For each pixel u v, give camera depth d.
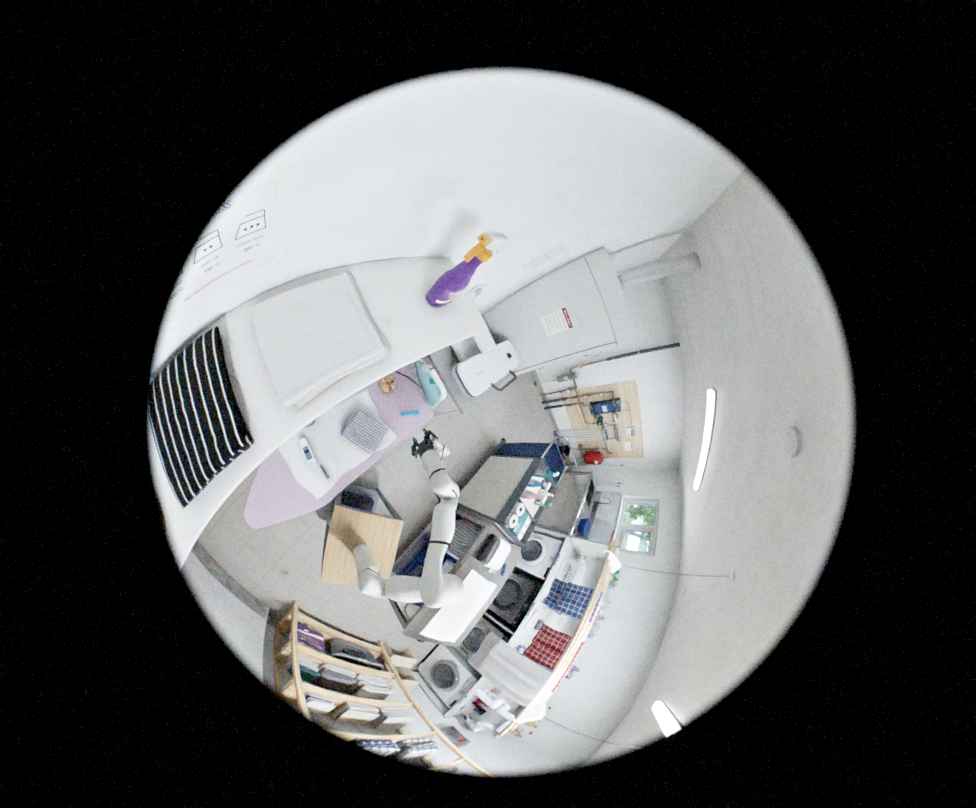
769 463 0.294
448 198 0.195
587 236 0.548
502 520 1.338
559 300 1.054
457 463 2.108
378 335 0.270
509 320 1.340
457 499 0.575
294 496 0.474
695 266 0.568
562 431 3.847
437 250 0.355
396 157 0.070
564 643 0.651
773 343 0.211
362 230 0.171
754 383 0.396
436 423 1.955
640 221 0.420
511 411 2.901
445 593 0.333
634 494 2.833
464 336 0.441
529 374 3.374
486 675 0.418
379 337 0.272
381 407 0.816
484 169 0.146
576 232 0.494
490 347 1.182
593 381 2.842
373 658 0.688
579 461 4.063
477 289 0.770
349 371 0.237
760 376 0.341
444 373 1.121
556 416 3.710
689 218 0.317
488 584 1.174
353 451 0.700
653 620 1.088
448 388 1.145
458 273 0.296
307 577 0.772
